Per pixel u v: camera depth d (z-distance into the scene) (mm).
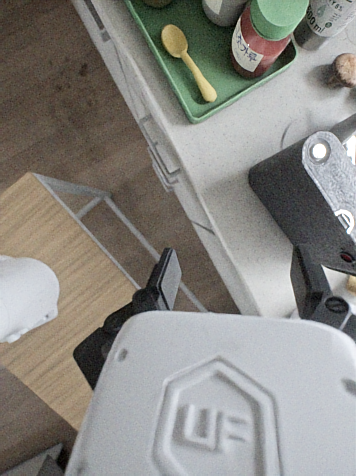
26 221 482
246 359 80
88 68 1054
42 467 1201
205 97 307
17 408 1319
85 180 1134
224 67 312
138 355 91
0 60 1028
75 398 558
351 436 61
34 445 1366
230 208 347
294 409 67
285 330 86
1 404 1309
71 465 70
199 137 328
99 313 526
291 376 74
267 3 225
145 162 1137
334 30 275
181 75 311
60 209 482
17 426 1338
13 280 414
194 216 787
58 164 1114
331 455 58
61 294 513
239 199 346
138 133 1112
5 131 1076
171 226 1197
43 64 1040
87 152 1113
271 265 366
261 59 273
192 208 710
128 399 79
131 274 1227
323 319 100
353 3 239
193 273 1247
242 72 304
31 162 1106
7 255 492
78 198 1146
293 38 314
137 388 81
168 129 323
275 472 57
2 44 1018
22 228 484
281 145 336
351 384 71
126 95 802
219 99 319
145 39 296
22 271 448
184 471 62
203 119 311
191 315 100
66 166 1118
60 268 503
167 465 63
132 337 98
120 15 297
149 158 1135
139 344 95
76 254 500
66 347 535
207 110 320
